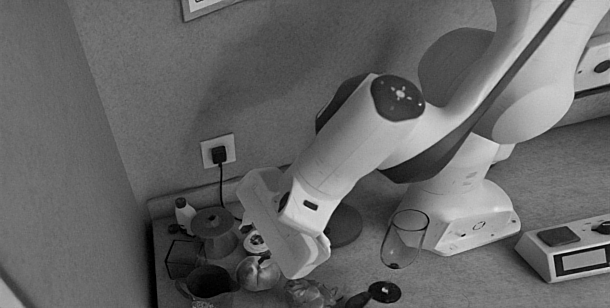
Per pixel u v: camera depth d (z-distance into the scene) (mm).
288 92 903
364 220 950
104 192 798
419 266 838
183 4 763
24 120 467
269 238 668
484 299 757
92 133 790
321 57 842
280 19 789
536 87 543
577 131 895
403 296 813
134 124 981
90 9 789
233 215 997
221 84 895
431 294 796
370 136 469
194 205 1149
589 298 699
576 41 529
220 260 1028
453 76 637
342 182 531
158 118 966
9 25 475
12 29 482
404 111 449
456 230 809
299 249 615
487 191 776
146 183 1123
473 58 615
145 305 1015
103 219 750
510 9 443
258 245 959
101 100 936
